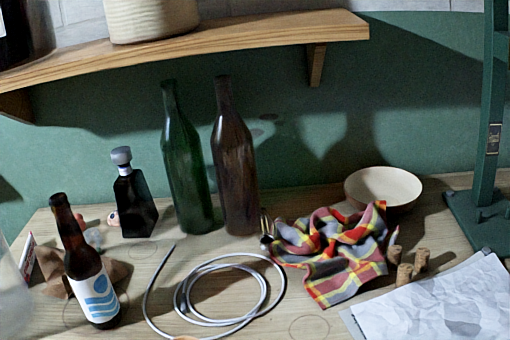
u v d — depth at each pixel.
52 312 0.679
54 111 0.892
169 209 0.939
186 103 0.878
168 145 0.926
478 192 0.760
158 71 0.845
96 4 0.775
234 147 0.923
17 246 0.872
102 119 0.899
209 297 0.684
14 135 0.922
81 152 0.940
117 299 0.648
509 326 0.524
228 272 0.734
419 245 0.726
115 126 0.907
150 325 0.635
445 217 0.785
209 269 0.739
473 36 0.774
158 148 0.930
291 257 0.727
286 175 0.952
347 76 0.837
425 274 0.660
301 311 0.633
